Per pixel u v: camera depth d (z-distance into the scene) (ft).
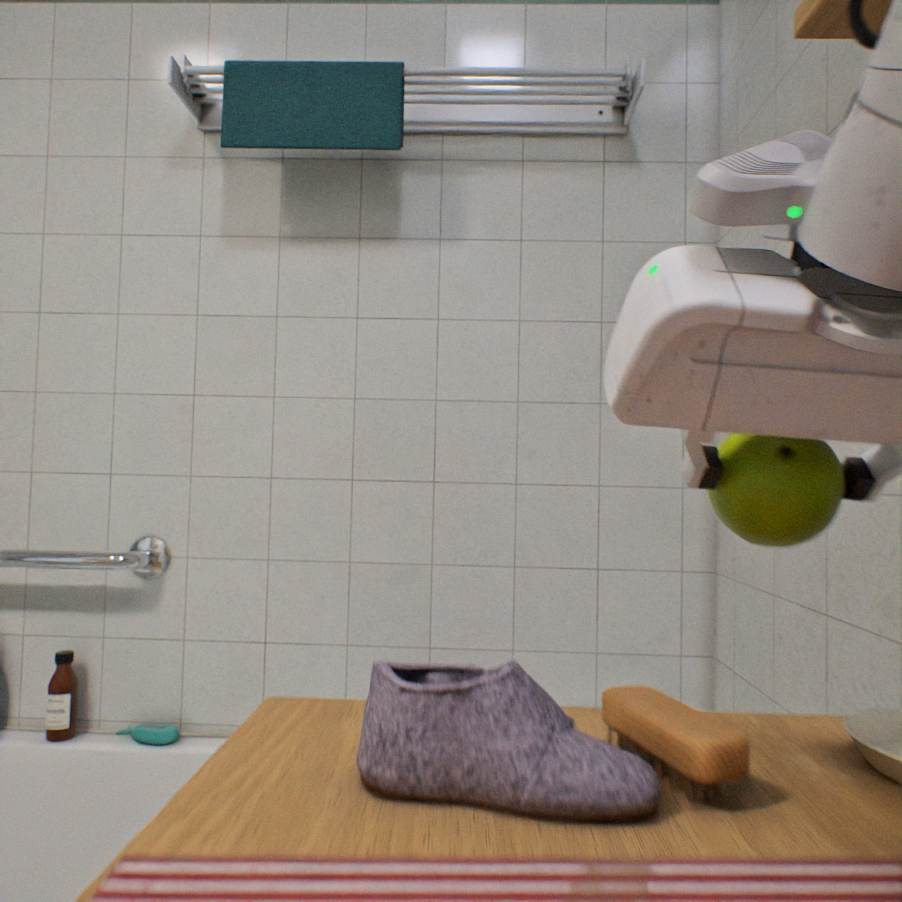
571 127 4.203
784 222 0.943
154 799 3.902
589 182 4.227
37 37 4.374
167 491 4.221
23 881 3.866
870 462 1.178
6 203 4.332
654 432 4.149
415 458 4.185
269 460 4.211
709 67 4.237
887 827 1.050
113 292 4.286
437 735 1.088
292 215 4.274
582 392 4.172
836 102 2.816
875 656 2.458
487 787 1.063
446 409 4.192
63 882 3.864
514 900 0.836
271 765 1.220
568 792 1.030
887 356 0.973
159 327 4.268
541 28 4.279
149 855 0.924
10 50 4.376
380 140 3.768
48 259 4.308
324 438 4.206
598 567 4.123
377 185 4.266
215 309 4.262
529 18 4.284
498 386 4.189
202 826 1.004
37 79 4.362
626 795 1.032
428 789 1.080
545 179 4.236
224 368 4.244
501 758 1.061
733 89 3.971
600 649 4.101
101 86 4.347
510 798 1.048
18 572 4.226
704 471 1.166
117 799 3.907
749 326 0.911
